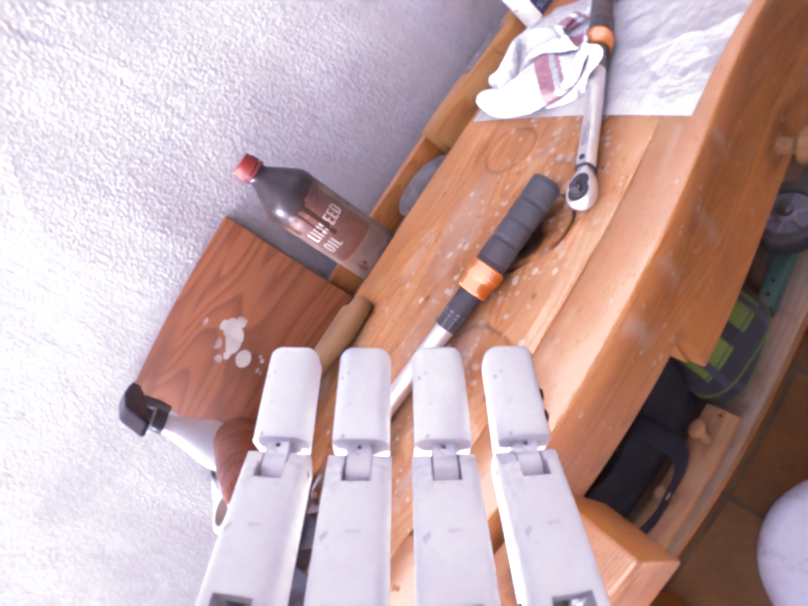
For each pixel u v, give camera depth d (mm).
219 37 514
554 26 441
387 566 71
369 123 643
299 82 585
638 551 173
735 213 288
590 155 306
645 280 243
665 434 427
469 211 429
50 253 484
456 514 80
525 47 465
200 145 548
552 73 407
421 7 623
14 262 463
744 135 269
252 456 95
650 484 552
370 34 602
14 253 461
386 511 82
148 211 537
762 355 504
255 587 63
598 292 261
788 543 393
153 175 530
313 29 567
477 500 83
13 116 425
